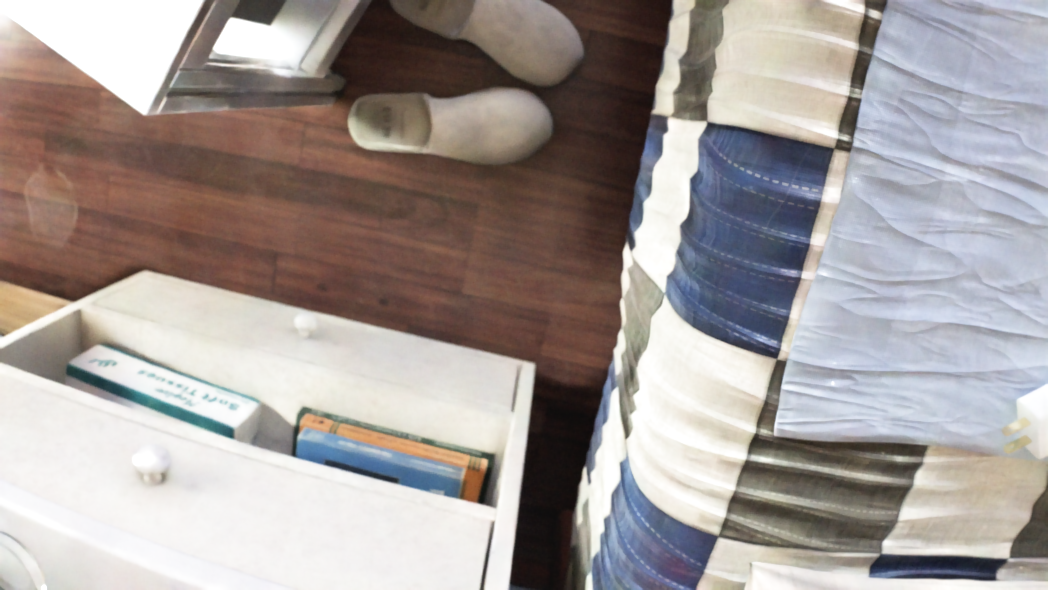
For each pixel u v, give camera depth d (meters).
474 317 0.915
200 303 0.805
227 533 0.435
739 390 0.311
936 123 0.255
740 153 0.298
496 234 0.875
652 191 0.466
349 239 0.894
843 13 0.250
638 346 0.416
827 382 0.298
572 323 0.905
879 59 0.250
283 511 0.475
